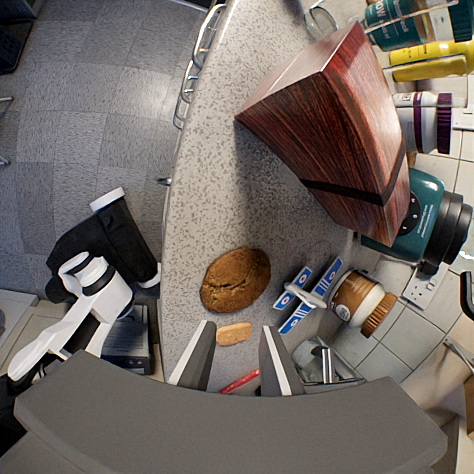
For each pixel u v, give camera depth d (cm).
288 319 25.4
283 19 8.5
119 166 76.4
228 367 27.7
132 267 82.2
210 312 19.4
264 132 11.9
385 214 10.7
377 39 8.8
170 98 71.9
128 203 86.4
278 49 10.2
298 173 15.7
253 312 22.7
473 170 15.2
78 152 62.2
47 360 19.8
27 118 38.0
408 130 16.9
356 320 25.1
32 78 29.1
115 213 68.1
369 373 35.6
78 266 56.6
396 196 10.4
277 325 27.4
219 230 15.7
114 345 69.7
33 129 42.8
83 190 71.4
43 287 73.9
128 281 86.6
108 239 73.9
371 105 5.6
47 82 35.5
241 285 18.3
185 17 48.0
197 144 12.0
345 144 7.5
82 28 28.6
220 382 30.0
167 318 17.2
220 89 10.6
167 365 20.7
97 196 76.6
